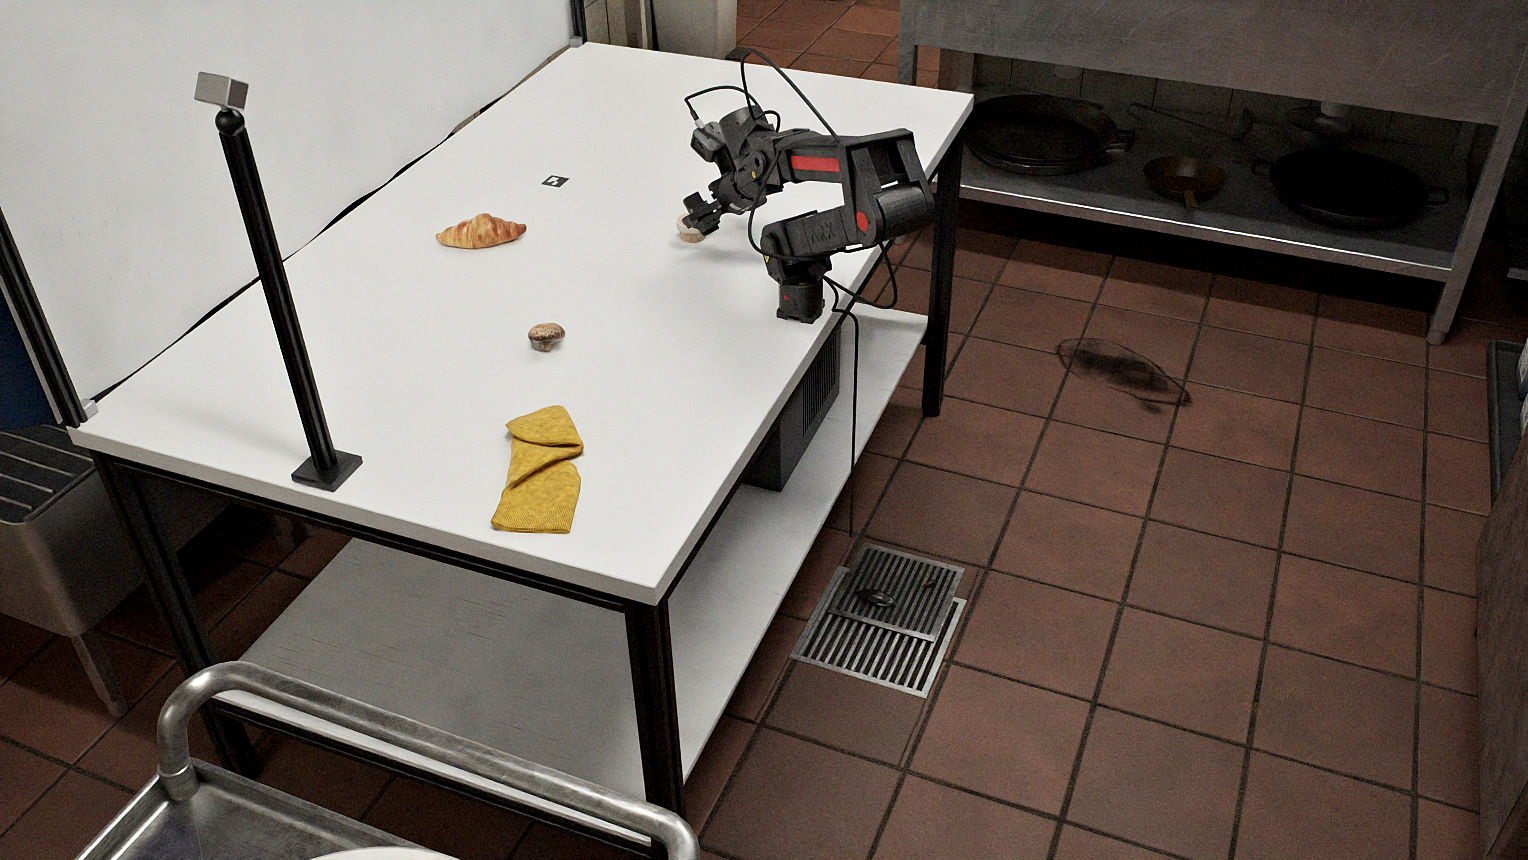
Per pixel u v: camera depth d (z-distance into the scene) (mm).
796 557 2140
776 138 1671
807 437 2356
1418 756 2085
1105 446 2730
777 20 4739
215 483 1586
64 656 2301
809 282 1763
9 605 2060
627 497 1510
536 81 2489
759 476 2266
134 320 1712
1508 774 1717
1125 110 3589
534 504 1492
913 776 2070
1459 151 3321
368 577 2118
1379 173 3198
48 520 1933
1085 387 2899
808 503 2247
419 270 1930
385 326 1809
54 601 1997
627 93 2436
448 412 1647
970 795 2039
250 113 1832
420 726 956
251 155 1308
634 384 1689
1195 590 2389
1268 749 2100
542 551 1439
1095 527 2530
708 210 1843
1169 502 2585
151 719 2184
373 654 1983
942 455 2715
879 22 4706
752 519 2216
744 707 2187
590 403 1658
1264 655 2264
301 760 2113
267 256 1362
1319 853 1944
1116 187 3227
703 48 4318
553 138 2285
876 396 2492
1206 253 3359
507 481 1515
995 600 2377
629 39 4165
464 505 1503
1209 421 2793
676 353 1745
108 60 1590
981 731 2139
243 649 2309
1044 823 1996
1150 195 3191
